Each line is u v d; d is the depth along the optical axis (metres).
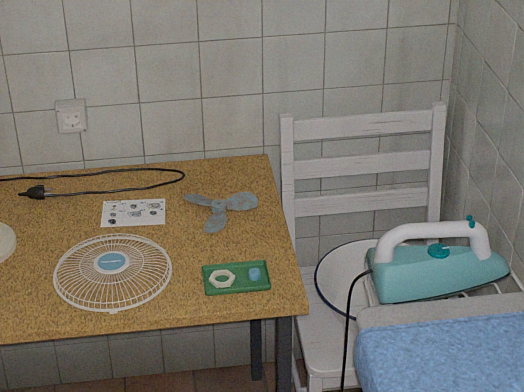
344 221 2.624
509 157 2.060
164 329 2.756
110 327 1.928
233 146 2.444
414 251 1.799
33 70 2.257
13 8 2.167
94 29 2.220
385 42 2.337
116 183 2.351
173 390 2.795
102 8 2.194
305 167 2.419
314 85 2.377
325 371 2.207
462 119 2.349
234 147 2.446
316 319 2.355
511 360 1.628
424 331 1.692
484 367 1.615
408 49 2.355
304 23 2.280
